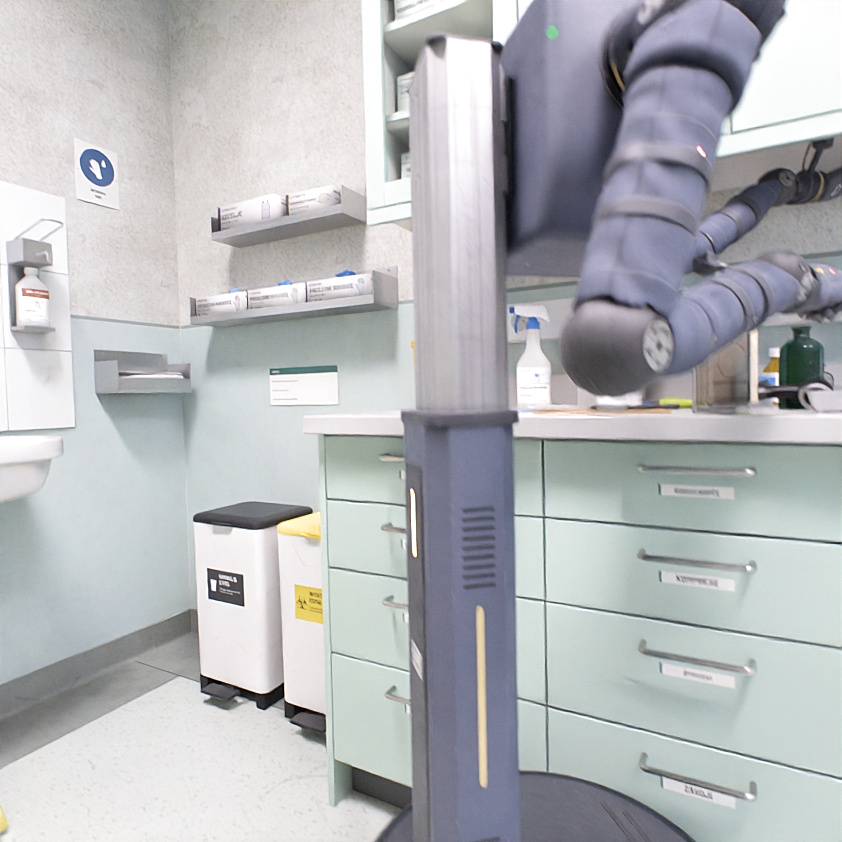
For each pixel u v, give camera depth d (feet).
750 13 1.635
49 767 4.880
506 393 2.326
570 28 1.958
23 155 5.835
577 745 3.397
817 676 2.802
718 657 3.011
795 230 4.187
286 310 5.970
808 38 3.221
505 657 2.199
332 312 5.997
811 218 4.137
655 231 1.563
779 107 3.300
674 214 1.563
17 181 5.786
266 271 6.696
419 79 2.282
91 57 6.449
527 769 3.557
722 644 2.999
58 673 6.110
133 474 6.881
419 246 2.362
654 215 1.564
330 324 6.274
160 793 4.526
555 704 3.452
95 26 6.490
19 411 5.770
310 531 5.257
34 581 5.915
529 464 3.468
